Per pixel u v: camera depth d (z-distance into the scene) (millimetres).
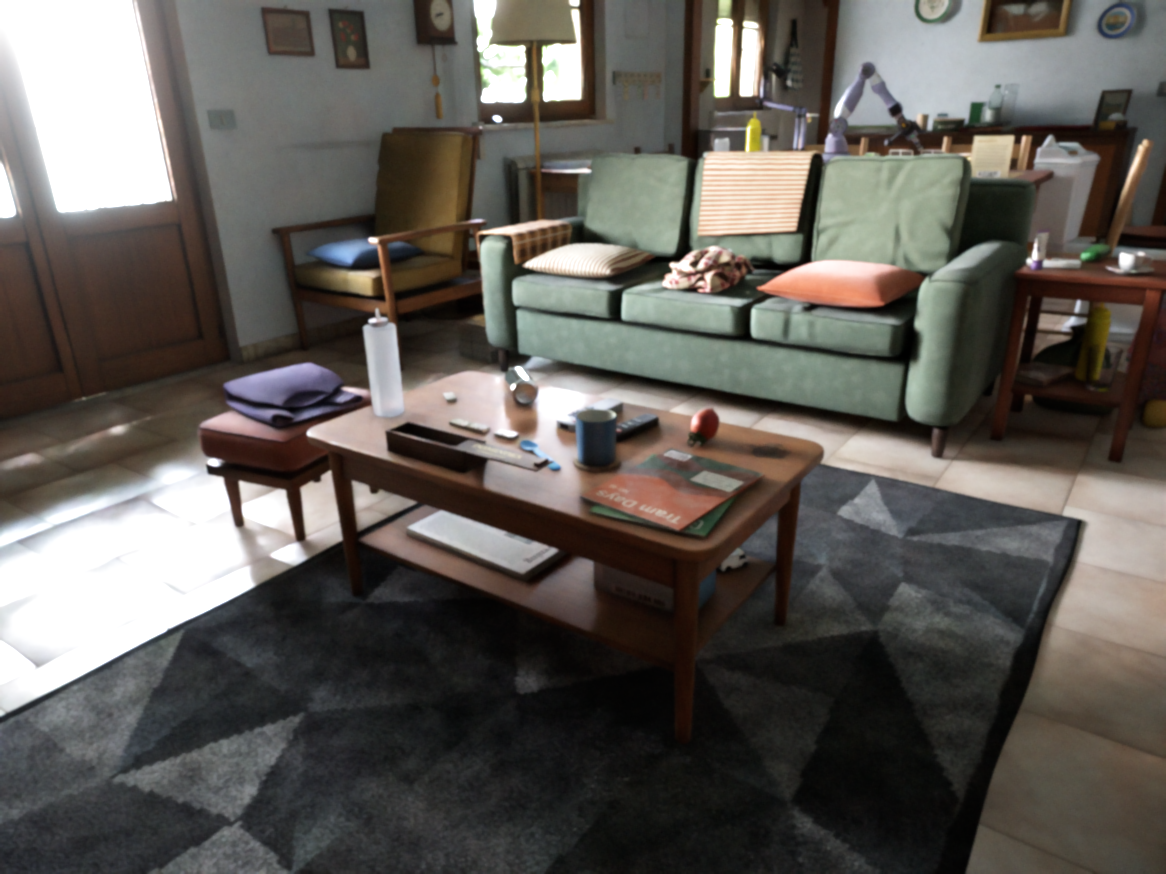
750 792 1403
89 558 2217
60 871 1301
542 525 1550
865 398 2727
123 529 2365
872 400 2715
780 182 3172
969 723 1546
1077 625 1831
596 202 3663
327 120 4016
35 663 1800
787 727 1545
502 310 3495
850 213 3062
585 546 1502
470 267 4590
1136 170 2989
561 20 3614
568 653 1768
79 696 1684
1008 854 1289
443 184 3924
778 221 3189
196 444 2959
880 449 2763
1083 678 1667
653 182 3497
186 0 3389
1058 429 2889
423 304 3760
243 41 3609
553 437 1775
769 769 1450
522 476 1591
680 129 6382
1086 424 2926
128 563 2187
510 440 1765
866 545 2164
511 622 1878
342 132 4097
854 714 1574
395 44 4253
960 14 5112
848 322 2636
